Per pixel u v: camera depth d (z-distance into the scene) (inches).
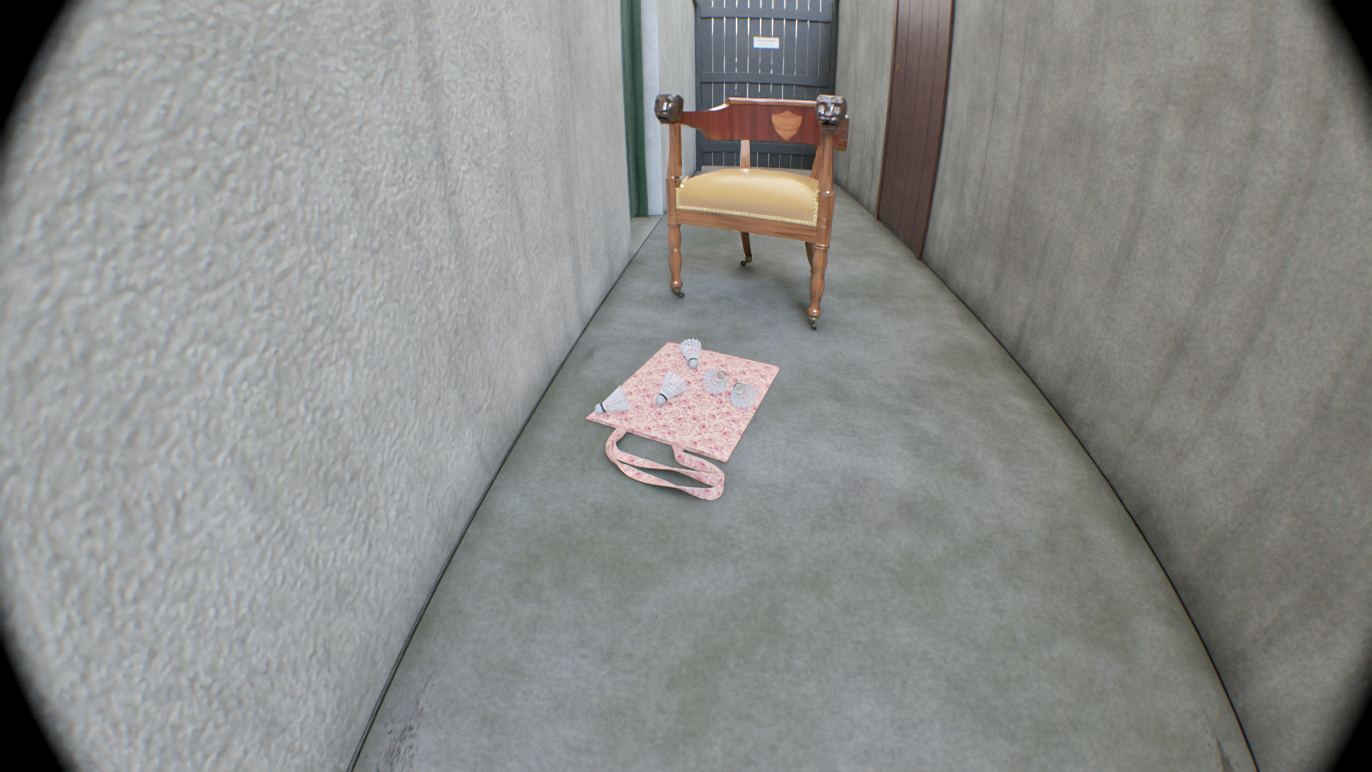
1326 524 10.84
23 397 4.25
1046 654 22.00
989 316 60.06
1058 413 44.11
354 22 15.40
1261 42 11.39
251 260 13.42
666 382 45.14
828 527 32.73
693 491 35.24
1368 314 8.48
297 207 15.45
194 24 7.40
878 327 60.30
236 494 13.05
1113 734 16.28
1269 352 16.58
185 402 10.74
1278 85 11.44
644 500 35.30
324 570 17.82
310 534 17.18
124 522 7.73
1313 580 10.91
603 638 25.52
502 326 37.67
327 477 18.66
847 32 133.48
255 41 10.44
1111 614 23.14
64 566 5.08
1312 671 8.85
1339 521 9.90
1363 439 8.88
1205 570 20.47
